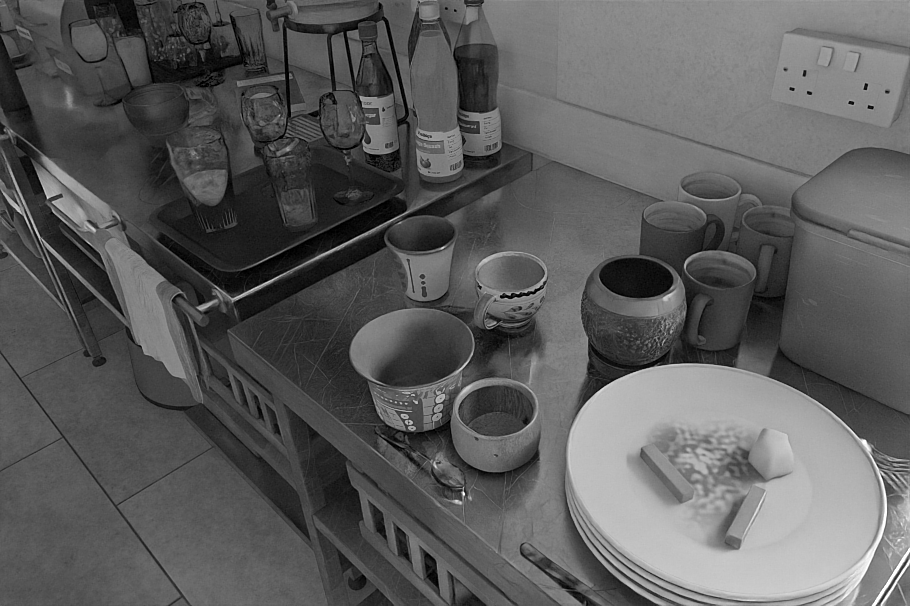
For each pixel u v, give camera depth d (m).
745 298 0.851
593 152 1.257
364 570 1.125
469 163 1.336
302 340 0.953
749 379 0.764
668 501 0.662
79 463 2.030
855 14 0.879
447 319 0.826
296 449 1.113
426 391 0.755
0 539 1.840
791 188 1.028
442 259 0.961
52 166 1.456
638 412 0.745
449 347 0.827
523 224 1.155
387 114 1.305
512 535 0.700
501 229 1.146
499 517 0.717
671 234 0.941
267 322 0.988
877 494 0.641
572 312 0.969
